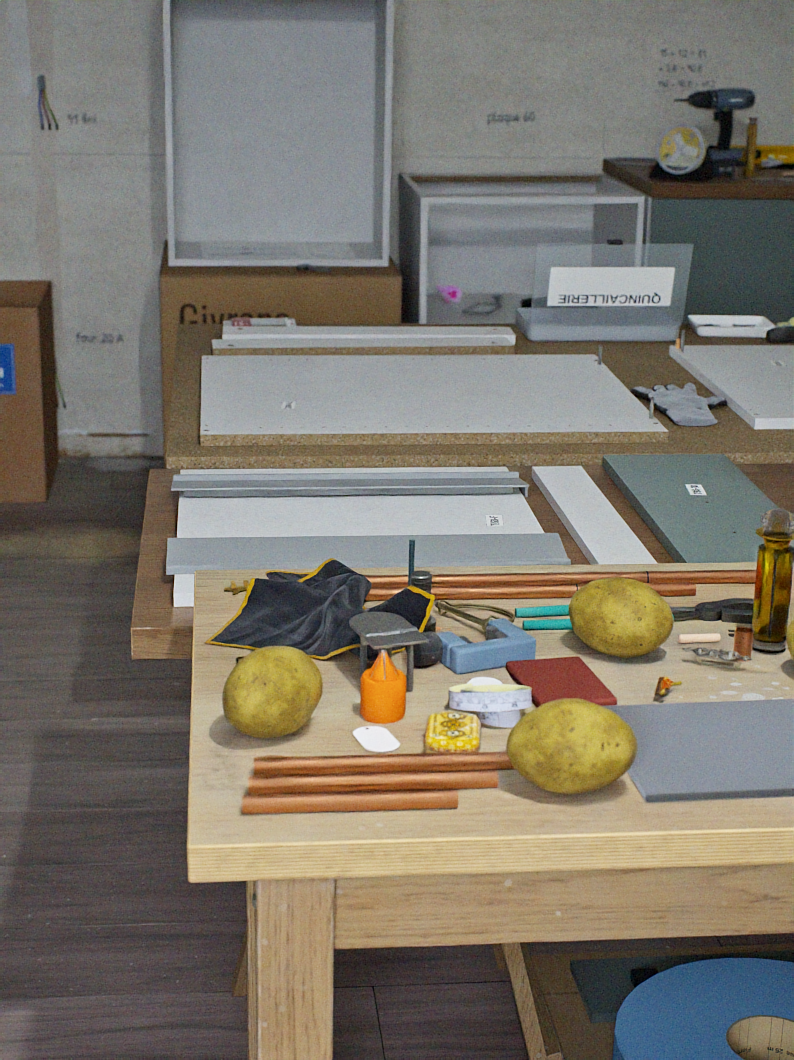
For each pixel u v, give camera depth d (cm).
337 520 221.7
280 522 220.5
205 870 126.9
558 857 129.4
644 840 129.6
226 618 169.7
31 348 481.9
